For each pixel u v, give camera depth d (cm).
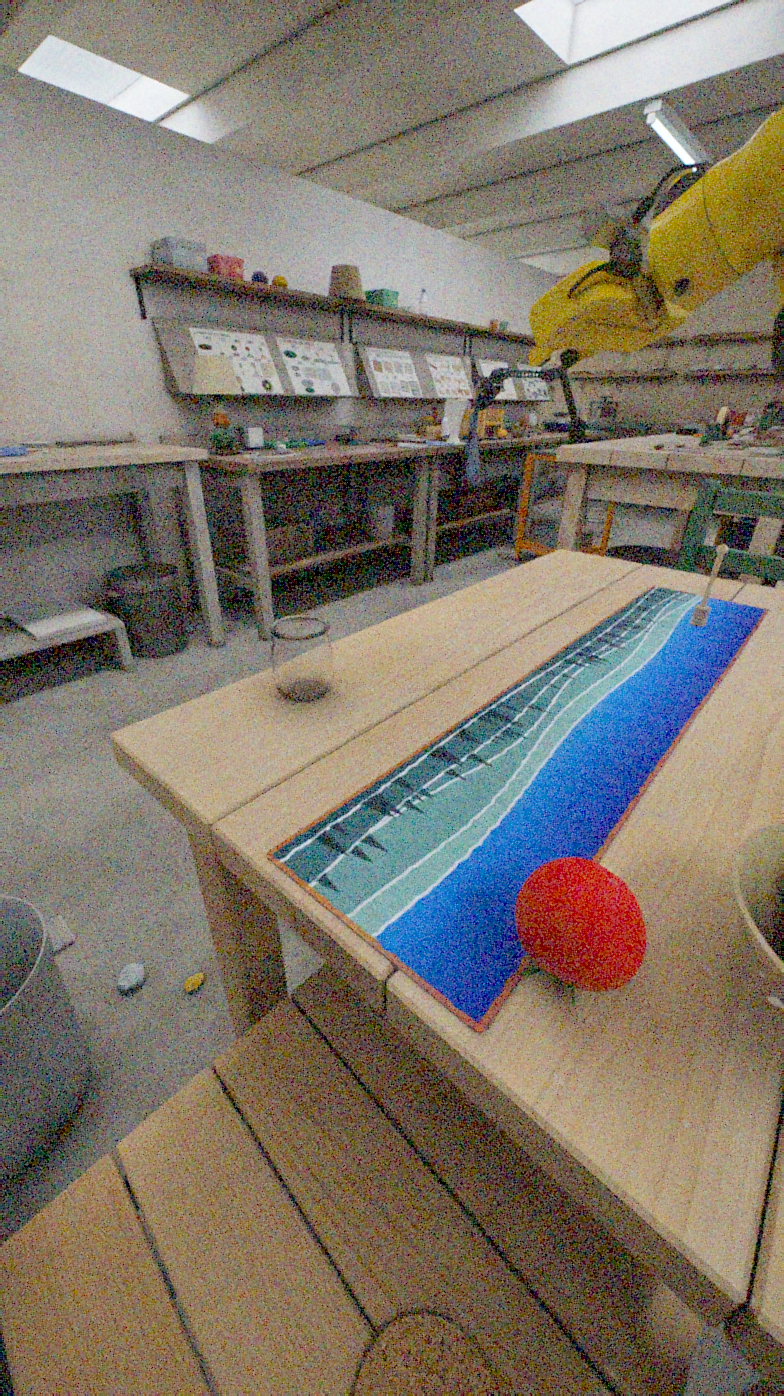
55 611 215.0
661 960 28.7
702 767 44.0
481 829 37.2
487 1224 40.9
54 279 200.2
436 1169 43.9
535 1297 38.3
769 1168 21.1
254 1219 41.1
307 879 33.2
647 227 51.9
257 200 246.0
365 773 42.9
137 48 251.3
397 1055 51.4
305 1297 37.5
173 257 211.4
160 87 302.2
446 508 382.0
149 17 230.9
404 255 319.9
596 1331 36.2
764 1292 18.0
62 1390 33.9
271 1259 39.1
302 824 37.7
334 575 346.1
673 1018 26.0
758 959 24.2
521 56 254.4
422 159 325.4
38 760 166.2
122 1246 39.7
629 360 578.2
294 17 230.0
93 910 117.6
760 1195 20.2
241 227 244.5
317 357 289.3
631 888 32.9
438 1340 35.4
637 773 43.0
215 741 46.7
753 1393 32.3
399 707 52.3
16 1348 35.4
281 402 289.6
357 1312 36.9
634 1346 35.7
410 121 314.2
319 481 327.2
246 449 261.3
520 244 499.9
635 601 80.7
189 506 213.0
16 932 83.3
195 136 301.2
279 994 66.6
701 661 62.0
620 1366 34.9
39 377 206.4
